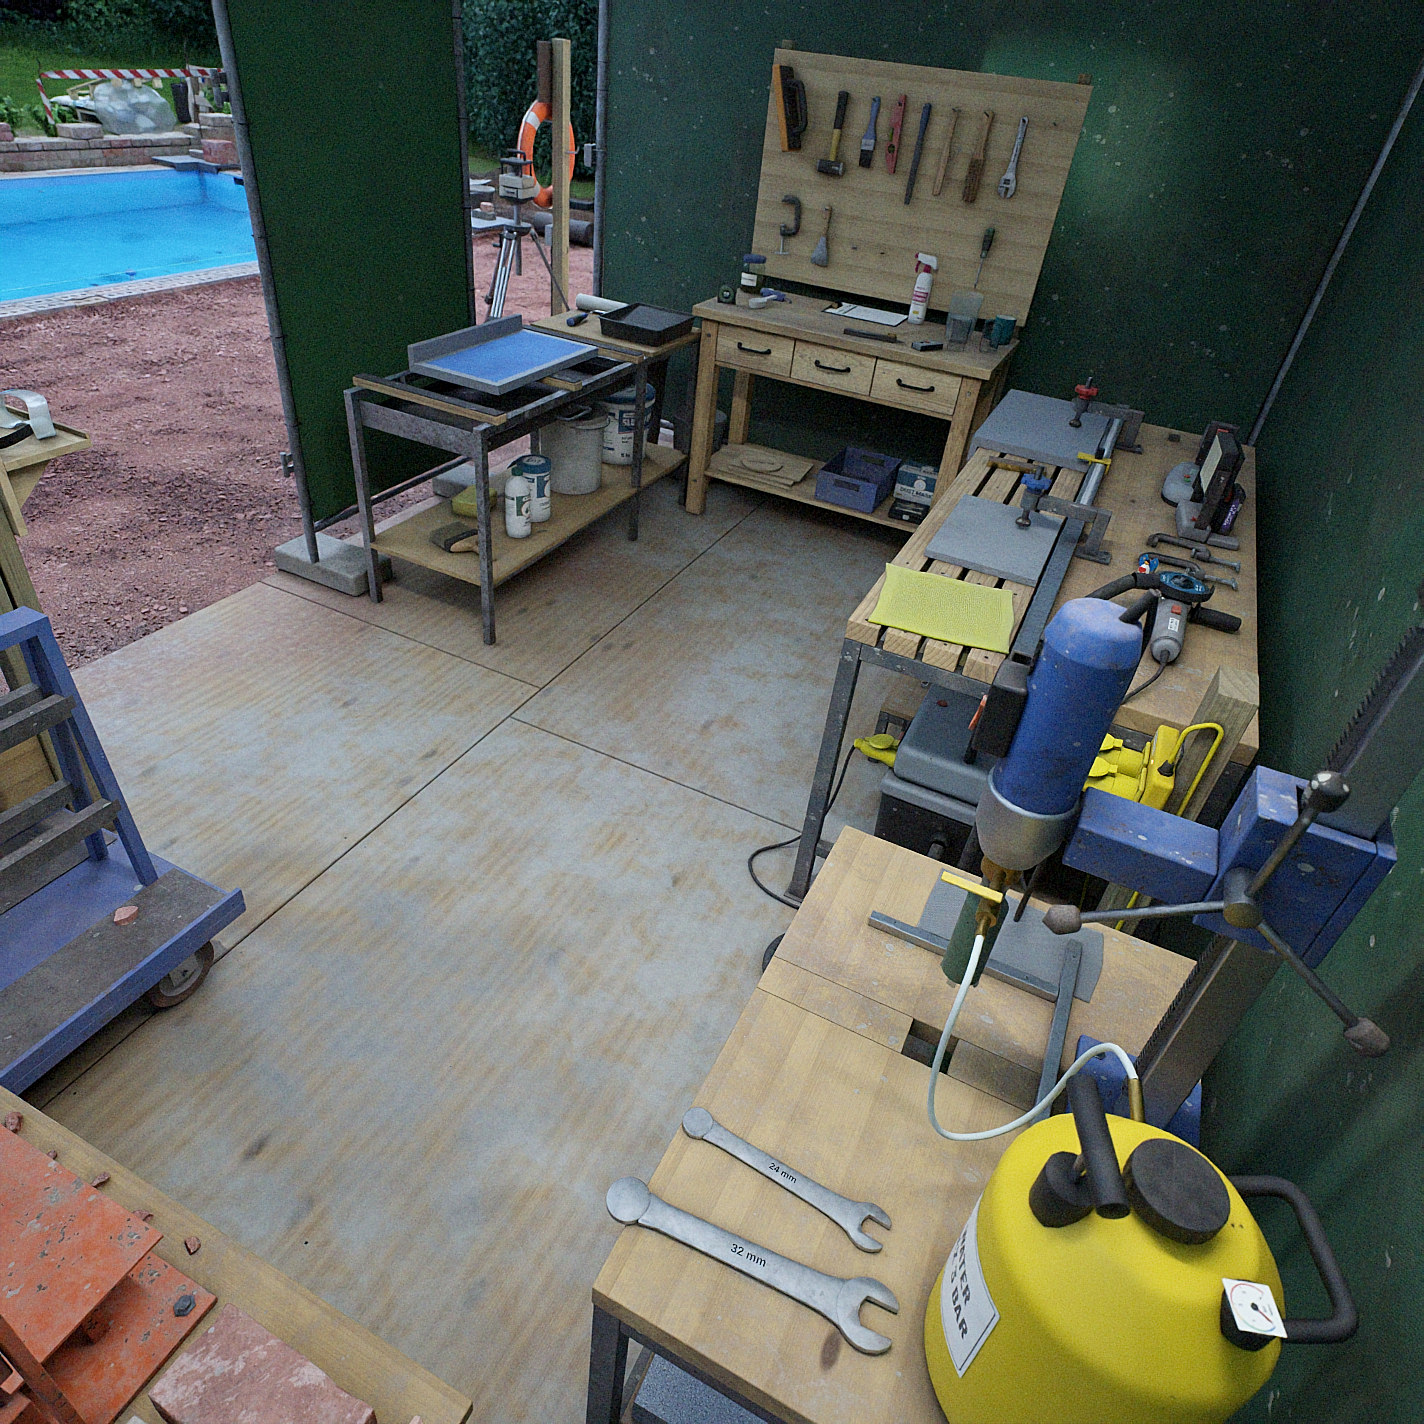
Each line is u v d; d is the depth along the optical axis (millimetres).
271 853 2344
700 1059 1988
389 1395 1109
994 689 981
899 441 4297
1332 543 1992
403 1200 1701
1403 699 819
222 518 3769
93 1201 1147
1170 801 1596
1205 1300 747
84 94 14340
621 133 4159
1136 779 1621
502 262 5171
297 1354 1023
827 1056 1310
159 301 6080
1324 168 3199
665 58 3930
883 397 3599
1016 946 1506
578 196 11286
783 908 2356
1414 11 2932
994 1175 891
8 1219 1123
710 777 2744
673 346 3653
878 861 1635
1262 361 3542
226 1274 1195
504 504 3562
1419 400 1763
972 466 2705
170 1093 1822
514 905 2281
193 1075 1856
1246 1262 772
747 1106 1237
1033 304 3784
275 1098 1833
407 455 3636
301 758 2642
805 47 3689
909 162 3611
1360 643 1580
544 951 2178
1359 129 3115
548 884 2346
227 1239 1228
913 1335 1037
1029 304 3671
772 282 4194
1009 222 3564
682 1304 1040
